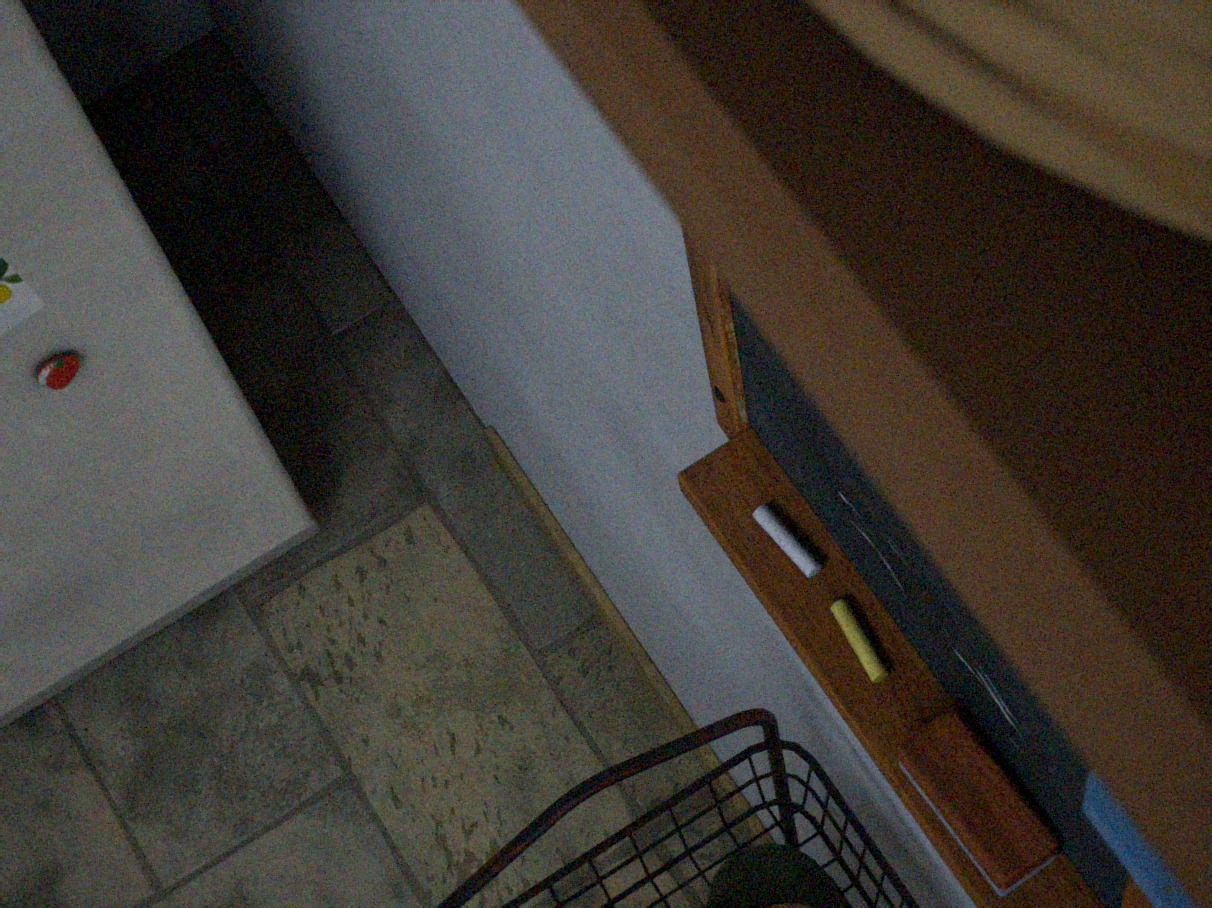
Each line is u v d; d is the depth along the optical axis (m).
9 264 2.099
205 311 2.954
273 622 2.779
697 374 1.532
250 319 2.943
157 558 2.616
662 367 1.626
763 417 1.360
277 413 2.887
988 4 0.198
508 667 2.725
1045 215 0.223
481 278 2.181
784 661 1.844
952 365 0.218
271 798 2.695
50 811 2.718
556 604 2.748
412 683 2.730
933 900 1.835
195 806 2.701
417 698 2.722
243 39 2.892
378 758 2.699
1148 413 0.214
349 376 2.897
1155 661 0.204
